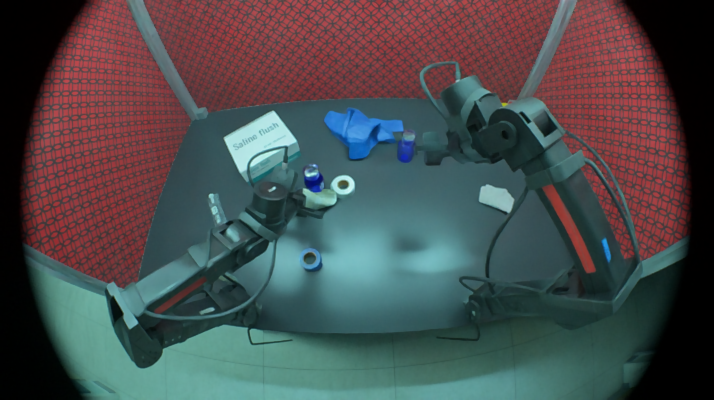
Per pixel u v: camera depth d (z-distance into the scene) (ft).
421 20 2.186
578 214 0.668
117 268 1.779
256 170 2.471
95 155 1.526
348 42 2.453
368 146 2.611
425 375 3.495
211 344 3.743
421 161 2.658
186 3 1.756
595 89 1.644
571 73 1.946
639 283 3.655
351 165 2.653
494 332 3.744
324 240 2.268
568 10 1.595
